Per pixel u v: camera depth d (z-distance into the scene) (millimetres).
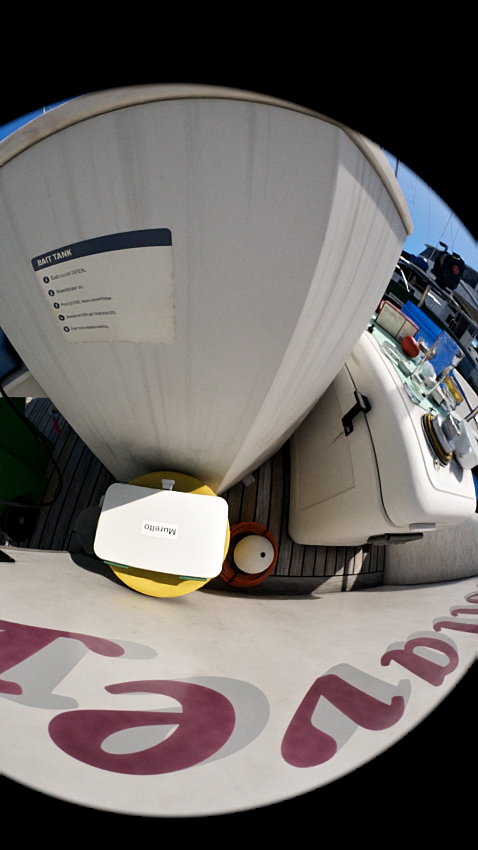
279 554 556
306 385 256
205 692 79
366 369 288
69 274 112
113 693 65
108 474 704
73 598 215
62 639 111
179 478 432
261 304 114
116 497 343
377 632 115
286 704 53
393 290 799
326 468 435
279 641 170
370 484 260
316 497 457
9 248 78
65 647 101
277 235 67
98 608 212
